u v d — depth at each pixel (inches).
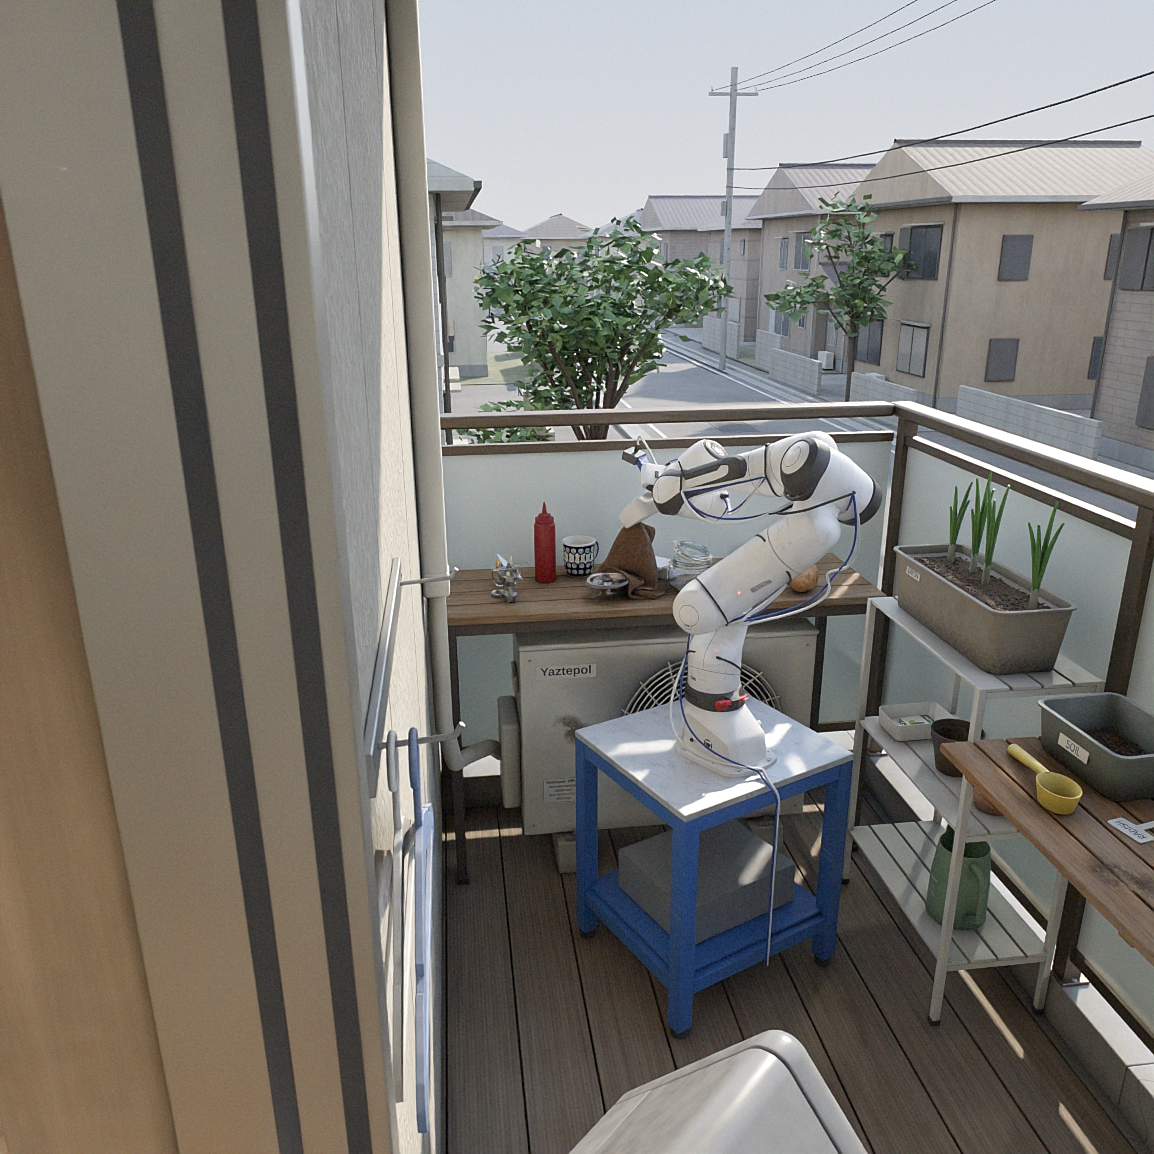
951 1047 77.64
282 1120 19.53
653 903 83.22
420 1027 28.33
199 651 16.17
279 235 14.25
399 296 69.05
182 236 14.09
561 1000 82.84
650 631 96.07
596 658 94.14
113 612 15.78
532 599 93.12
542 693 94.62
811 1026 79.85
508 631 89.95
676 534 105.32
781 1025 79.98
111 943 18.21
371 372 41.27
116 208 13.89
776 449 76.13
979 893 77.73
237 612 16.04
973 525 80.03
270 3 13.32
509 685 108.63
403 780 48.84
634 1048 77.81
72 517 15.21
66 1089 19.14
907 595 83.65
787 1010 81.54
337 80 32.97
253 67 13.51
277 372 14.86
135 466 15.08
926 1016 80.78
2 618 15.98
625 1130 37.13
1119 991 73.00
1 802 17.02
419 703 69.42
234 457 15.22
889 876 88.60
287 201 14.14
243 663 16.34
